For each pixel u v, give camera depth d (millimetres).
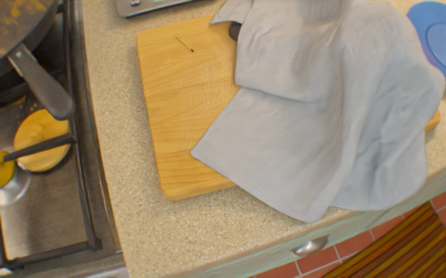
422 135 405
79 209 420
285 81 428
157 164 402
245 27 463
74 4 594
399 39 331
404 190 398
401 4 546
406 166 398
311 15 457
